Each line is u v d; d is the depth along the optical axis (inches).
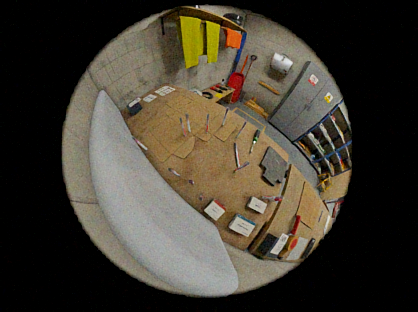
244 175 16.13
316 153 54.71
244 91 72.56
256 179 15.83
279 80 46.87
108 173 3.70
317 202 11.71
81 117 2.97
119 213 2.62
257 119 74.36
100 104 7.70
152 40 12.58
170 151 17.26
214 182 15.34
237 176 16.00
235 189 14.92
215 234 7.99
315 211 10.48
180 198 12.84
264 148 19.13
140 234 2.52
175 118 21.23
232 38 23.20
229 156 17.69
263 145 19.48
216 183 15.28
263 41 27.15
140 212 3.65
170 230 4.12
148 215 3.93
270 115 79.64
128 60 12.99
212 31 15.71
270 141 20.24
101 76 8.77
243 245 9.95
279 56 27.00
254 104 77.52
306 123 42.64
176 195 12.63
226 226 11.90
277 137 67.13
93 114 5.69
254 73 57.87
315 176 50.99
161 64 24.39
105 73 9.39
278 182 15.56
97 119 5.61
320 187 44.77
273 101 66.11
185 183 14.94
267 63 42.26
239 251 8.66
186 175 15.58
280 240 7.59
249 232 10.38
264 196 13.71
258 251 8.85
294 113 47.10
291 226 10.48
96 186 2.62
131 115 21.94
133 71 17.89
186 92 27.40
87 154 3.10
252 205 12.74
